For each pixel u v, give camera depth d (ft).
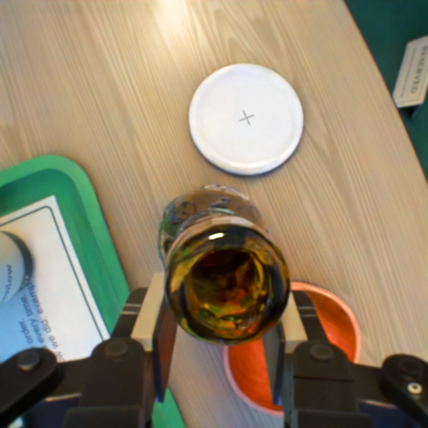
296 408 0.187
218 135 0.961
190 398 0.980
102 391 0.210
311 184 0.985
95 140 0.968
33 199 0.955
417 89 1.781
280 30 0.980
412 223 0.994
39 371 0.223
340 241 0.989
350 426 0.167
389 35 1.947
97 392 0.209
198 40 0.974
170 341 0.339
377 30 1.943
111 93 0.968
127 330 0.299
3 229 0.951
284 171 0.983
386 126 0.990
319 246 0.987
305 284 0.802
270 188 0.982
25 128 0.962
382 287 0.993
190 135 0.975
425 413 0.191
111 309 0.955
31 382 0.212
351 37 0.986
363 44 0.987
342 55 0.985
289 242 0.984
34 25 0.960
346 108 0.987
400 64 1.949
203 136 0.959
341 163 0.987
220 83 0.960
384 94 0.990
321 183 0.986
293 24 0.981
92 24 0.965
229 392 0.983
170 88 0.973
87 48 0.965
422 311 0.998
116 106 0.969
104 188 0.969
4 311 0.952
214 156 0.952
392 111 0.991
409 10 1.959
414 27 1.959
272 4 0.979
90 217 0.906
